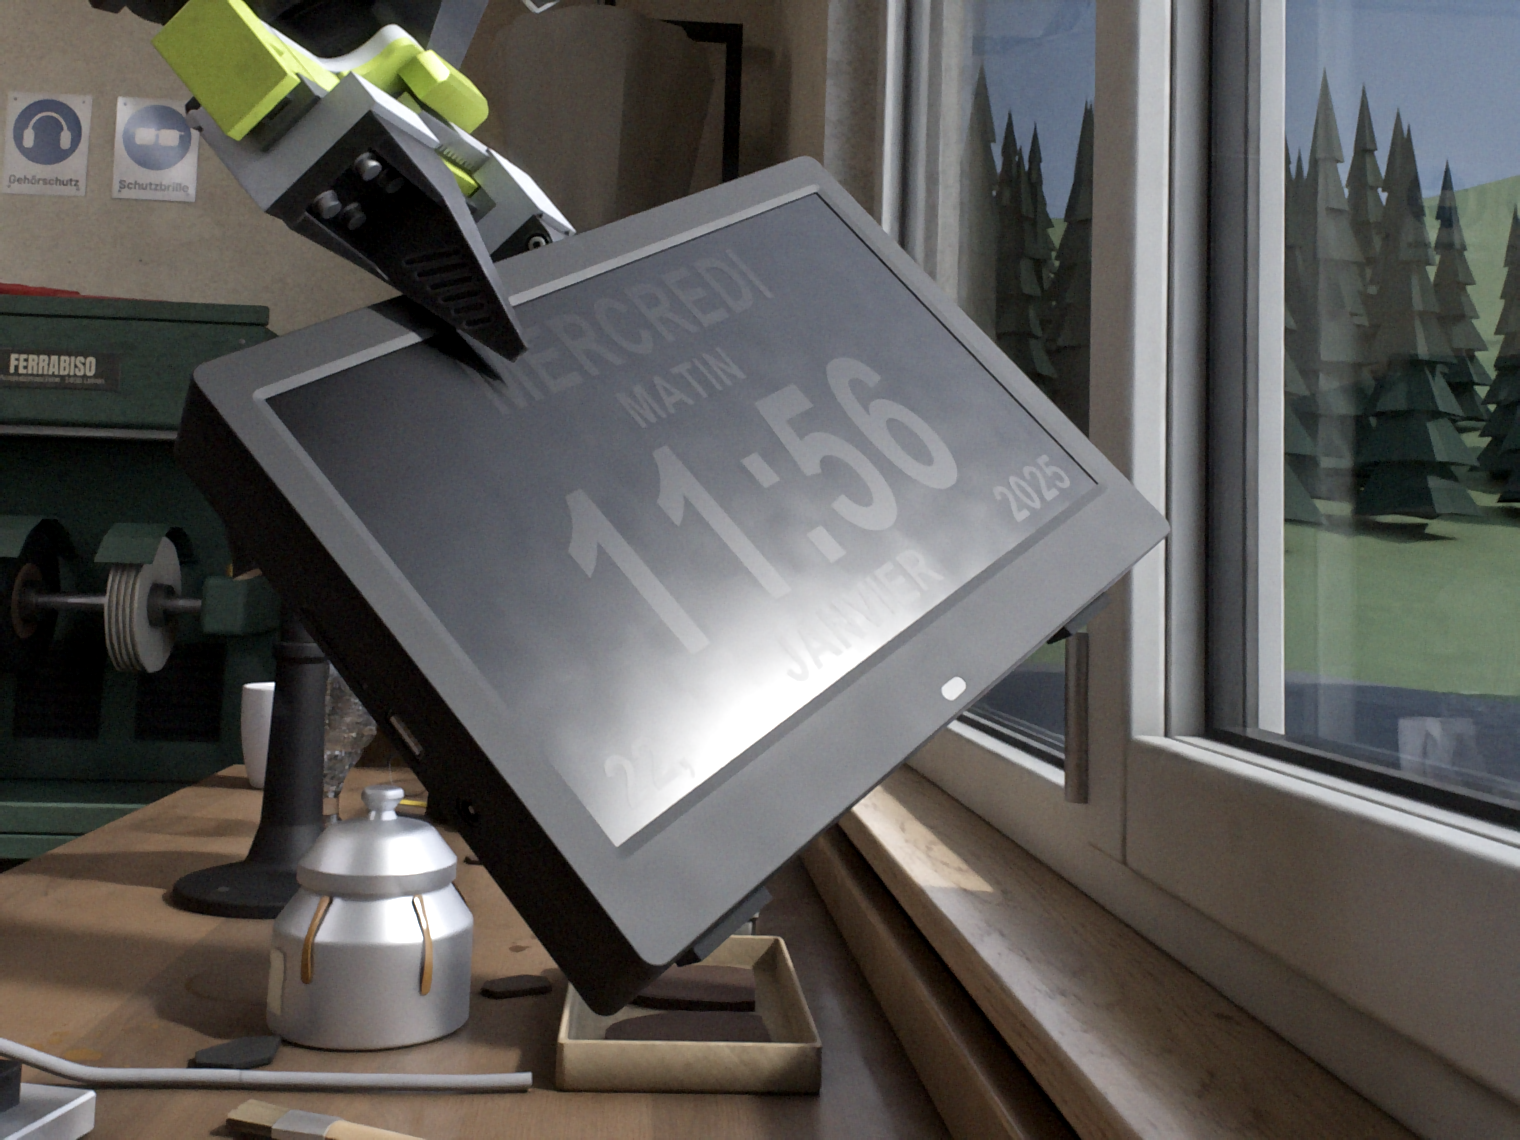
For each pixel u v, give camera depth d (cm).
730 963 86.3
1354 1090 48.2
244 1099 64.2
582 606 35.8
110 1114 62.0
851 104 161.1
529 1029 75.1
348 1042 70.7
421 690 33.0
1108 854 66.4
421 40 43.3
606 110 196.2
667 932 31.4
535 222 47.6
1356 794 48.0
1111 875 72.5
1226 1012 56.7
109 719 214.8
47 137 235.9
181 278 235.4
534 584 35.6
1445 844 39.2
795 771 35.3
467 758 32.7
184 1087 65.5
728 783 34.3
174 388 192.4
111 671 215.4
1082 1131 48.2
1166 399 66.5
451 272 38.4
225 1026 74.2
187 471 37.0
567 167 198.9
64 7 237.9
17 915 95.7
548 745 33.1
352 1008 70.9
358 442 36.0
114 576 191.2
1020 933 68.2
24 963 84.5
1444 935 38.7
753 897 35.1
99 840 121.8
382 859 73.1
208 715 215.4
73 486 217.2
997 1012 59.8
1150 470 65.7
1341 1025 48.7
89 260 234.8
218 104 35.4
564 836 31.8
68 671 214.8
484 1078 65.8
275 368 36.2
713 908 32.2
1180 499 65.7
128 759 214.5
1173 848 58.3
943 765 112.8
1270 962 54.3
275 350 36.6
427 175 37.6
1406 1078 44.5
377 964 71.2
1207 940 60.2
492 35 241.2
